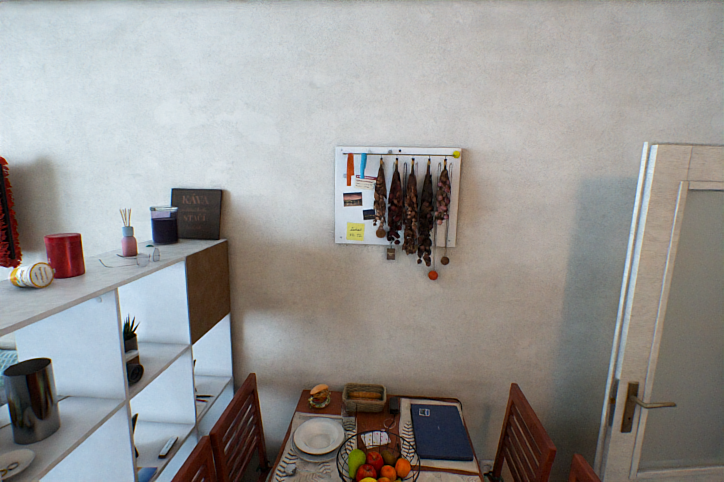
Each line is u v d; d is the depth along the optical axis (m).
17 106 1.746
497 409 1.862
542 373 1.811
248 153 1.714
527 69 1.570
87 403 1.076
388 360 1.853
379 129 1.655
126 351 1.259
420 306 1.791
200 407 1.629
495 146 1.635
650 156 1.203
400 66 1.602
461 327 1.797
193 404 1.510
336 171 1.683
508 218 1.688
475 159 1.651
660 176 1.198
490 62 1.575
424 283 1.769
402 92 1.620
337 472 1.348
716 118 1.556
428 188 1.610
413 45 1.583
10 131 1.771
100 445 1.134
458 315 1.787
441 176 1.606
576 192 1.647
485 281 1.748
